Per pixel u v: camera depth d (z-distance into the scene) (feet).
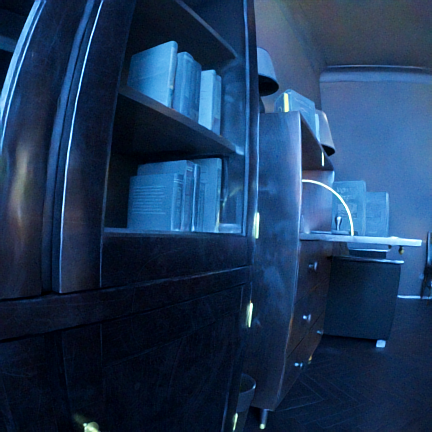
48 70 0.879
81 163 1.061
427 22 6.027
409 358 4.611
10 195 0.830
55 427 0.935
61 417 1.037
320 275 4.318
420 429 2.276
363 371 4.470
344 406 3.407
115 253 1.233
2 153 0.789
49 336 1.029
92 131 1.087
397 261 5.444
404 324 6.908
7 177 0.815
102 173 1.150
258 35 5.931
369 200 3.928
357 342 6.021
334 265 6.296
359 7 7.005
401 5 5.889
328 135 5.695
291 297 2.963
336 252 7.215
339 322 6.141
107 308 1.201
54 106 0.929
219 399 2.205
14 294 0.850
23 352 0.864
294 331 3.162
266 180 3.152
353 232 2.810
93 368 1.130
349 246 12.143
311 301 3.861
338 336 6.571
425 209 10.118
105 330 1.193
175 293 1.592
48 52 0.860
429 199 9.996
